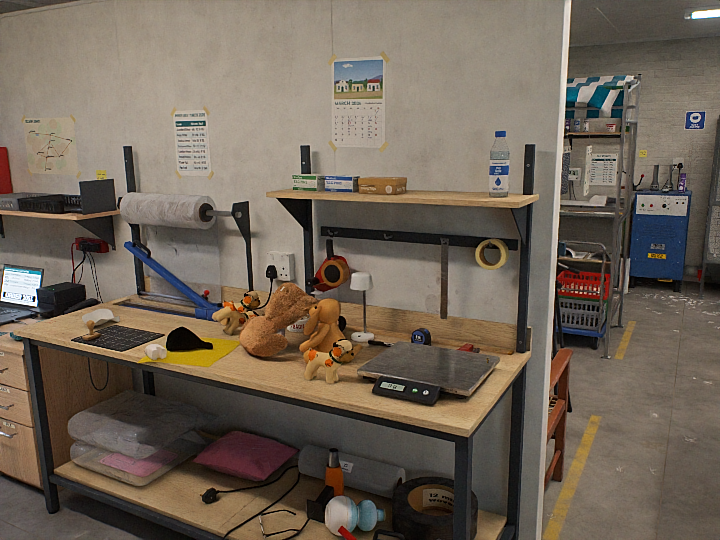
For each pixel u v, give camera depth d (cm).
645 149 687.6
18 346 278.6
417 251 243.1
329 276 250.9
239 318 248.8
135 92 297.6
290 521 238.7
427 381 188.5
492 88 216.8
